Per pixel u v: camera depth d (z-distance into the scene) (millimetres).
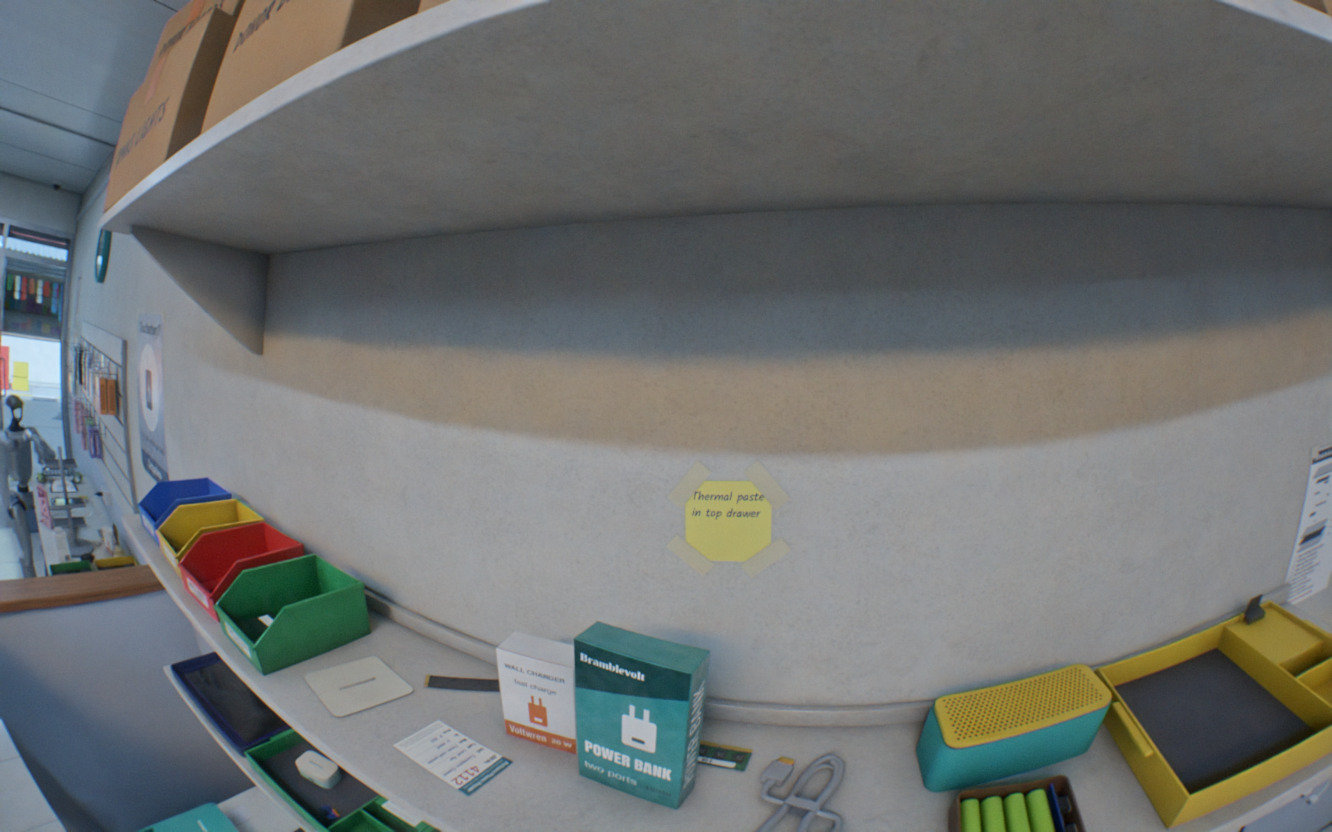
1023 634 267
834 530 356
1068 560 268
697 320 424
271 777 297
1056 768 134
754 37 171
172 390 810
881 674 311
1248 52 73
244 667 280
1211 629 135
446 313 517
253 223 456
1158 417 253
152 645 603
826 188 345
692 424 412
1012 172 273
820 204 386
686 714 236
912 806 168
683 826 198
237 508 571
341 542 539
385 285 556
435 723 301
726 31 169
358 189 356
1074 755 135
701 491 400
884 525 342
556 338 467
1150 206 281
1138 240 285
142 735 402
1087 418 288
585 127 259
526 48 182
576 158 304
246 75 288
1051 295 318
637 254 451
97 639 443
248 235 518
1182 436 236
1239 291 219
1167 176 218
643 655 264
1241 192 195
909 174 302
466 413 491
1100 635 227
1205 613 161
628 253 454
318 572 475
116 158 427
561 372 460
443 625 468
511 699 311
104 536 942
